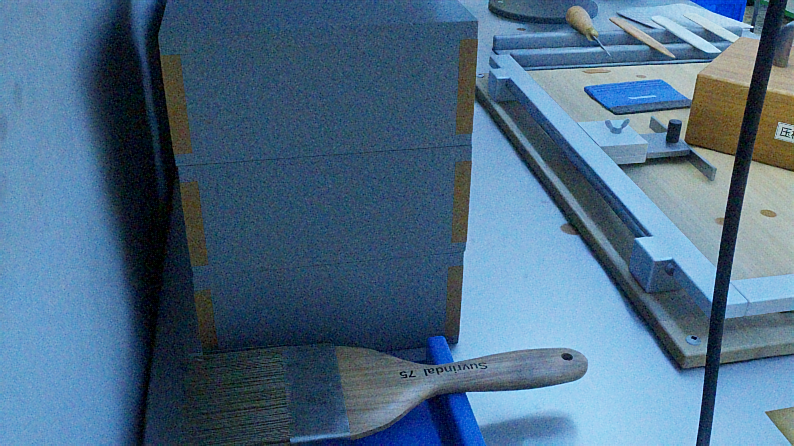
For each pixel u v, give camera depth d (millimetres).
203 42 381
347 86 406
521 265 587
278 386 420
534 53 962
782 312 516
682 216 629
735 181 349
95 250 384
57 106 332
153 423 442
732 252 369
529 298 551
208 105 397
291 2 430
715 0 3487
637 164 712
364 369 433
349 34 393
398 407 411
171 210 657
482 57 1012
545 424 444
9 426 239
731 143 725
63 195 331
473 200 675
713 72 720
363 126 419
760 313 487
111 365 398
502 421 446
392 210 448
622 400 461
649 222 564
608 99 840
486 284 565
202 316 461
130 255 481
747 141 338
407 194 445
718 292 382
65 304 319
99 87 426
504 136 794
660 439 434
